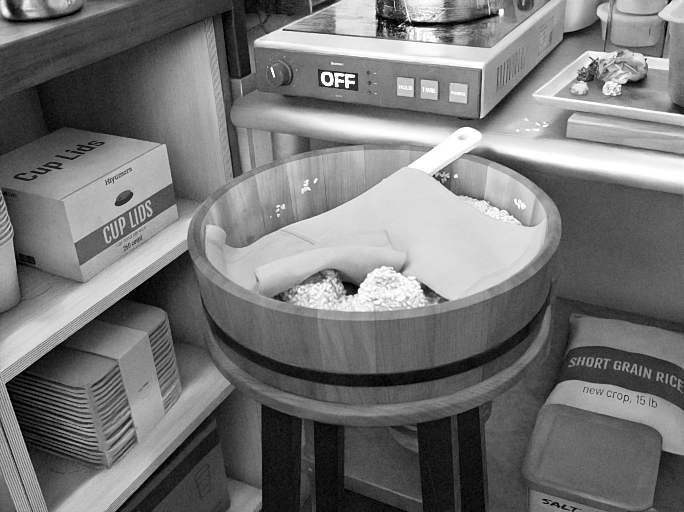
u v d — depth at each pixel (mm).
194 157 1181
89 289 1008
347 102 972
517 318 641
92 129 1260
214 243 744
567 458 1210
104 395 1099
